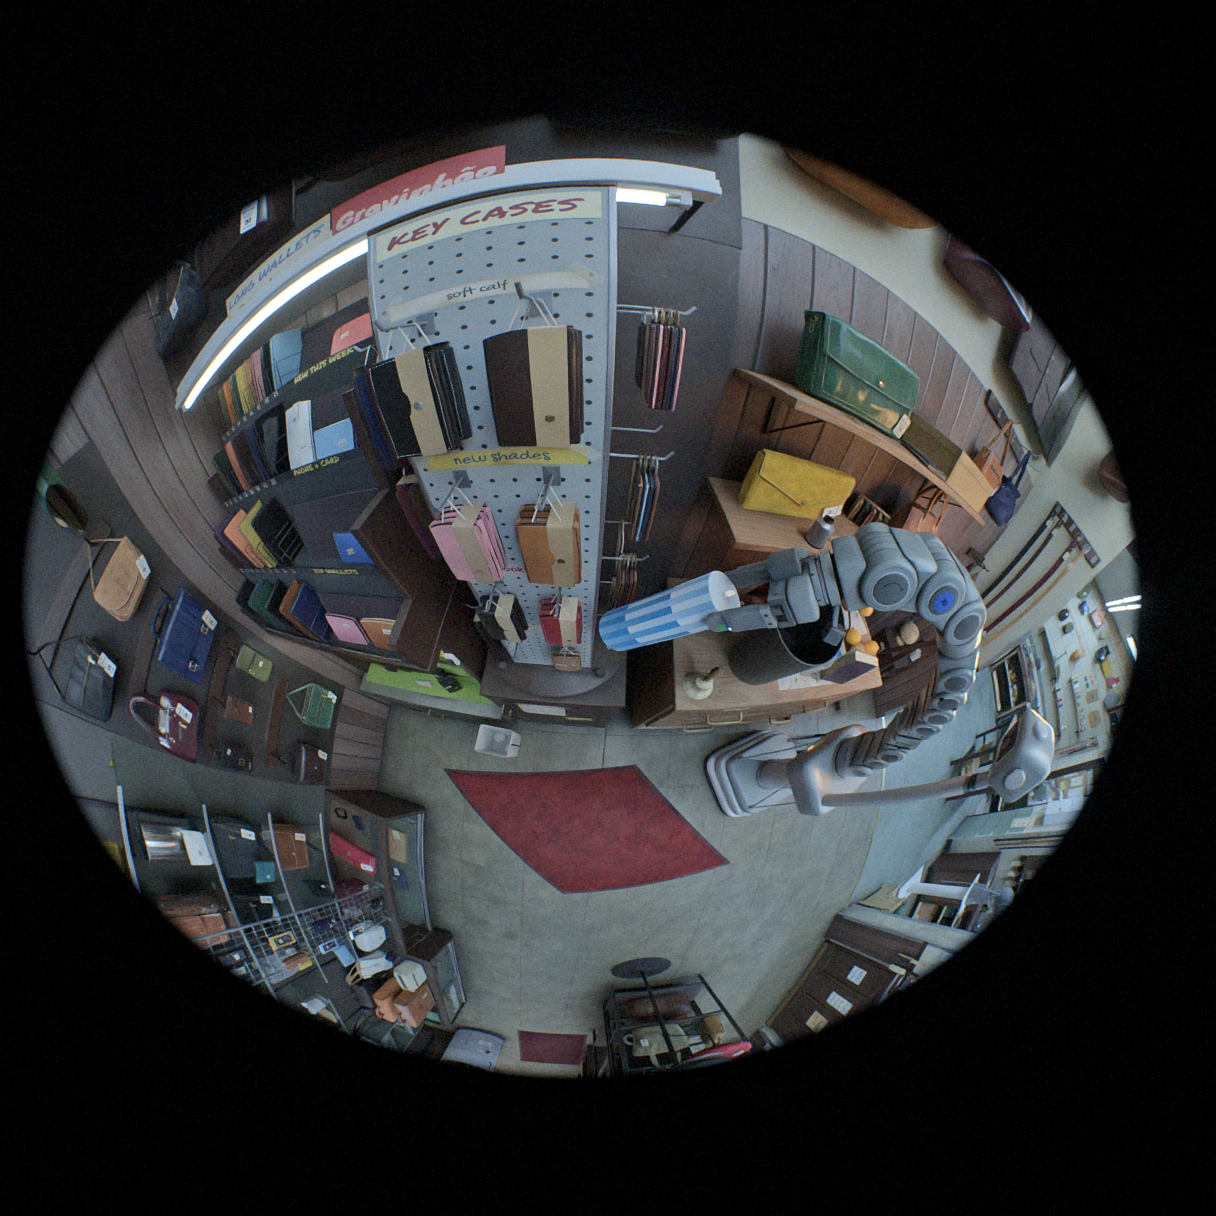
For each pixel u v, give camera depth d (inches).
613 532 31.33
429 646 23.51
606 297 4.75
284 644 29.79
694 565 35.30
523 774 51.37
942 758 30.32
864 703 54.52
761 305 7.91
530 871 36.37
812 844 31.93
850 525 21.14
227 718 14.76
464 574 14.95
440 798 46.38
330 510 16.61
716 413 17.95
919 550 6.16
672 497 26.41
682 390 16.69
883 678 52.10
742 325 10.27
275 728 23.36
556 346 5.28
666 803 46.79
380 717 53.88
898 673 47.23
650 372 8.16
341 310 6.33
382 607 21.06
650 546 32.79
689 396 17.06
